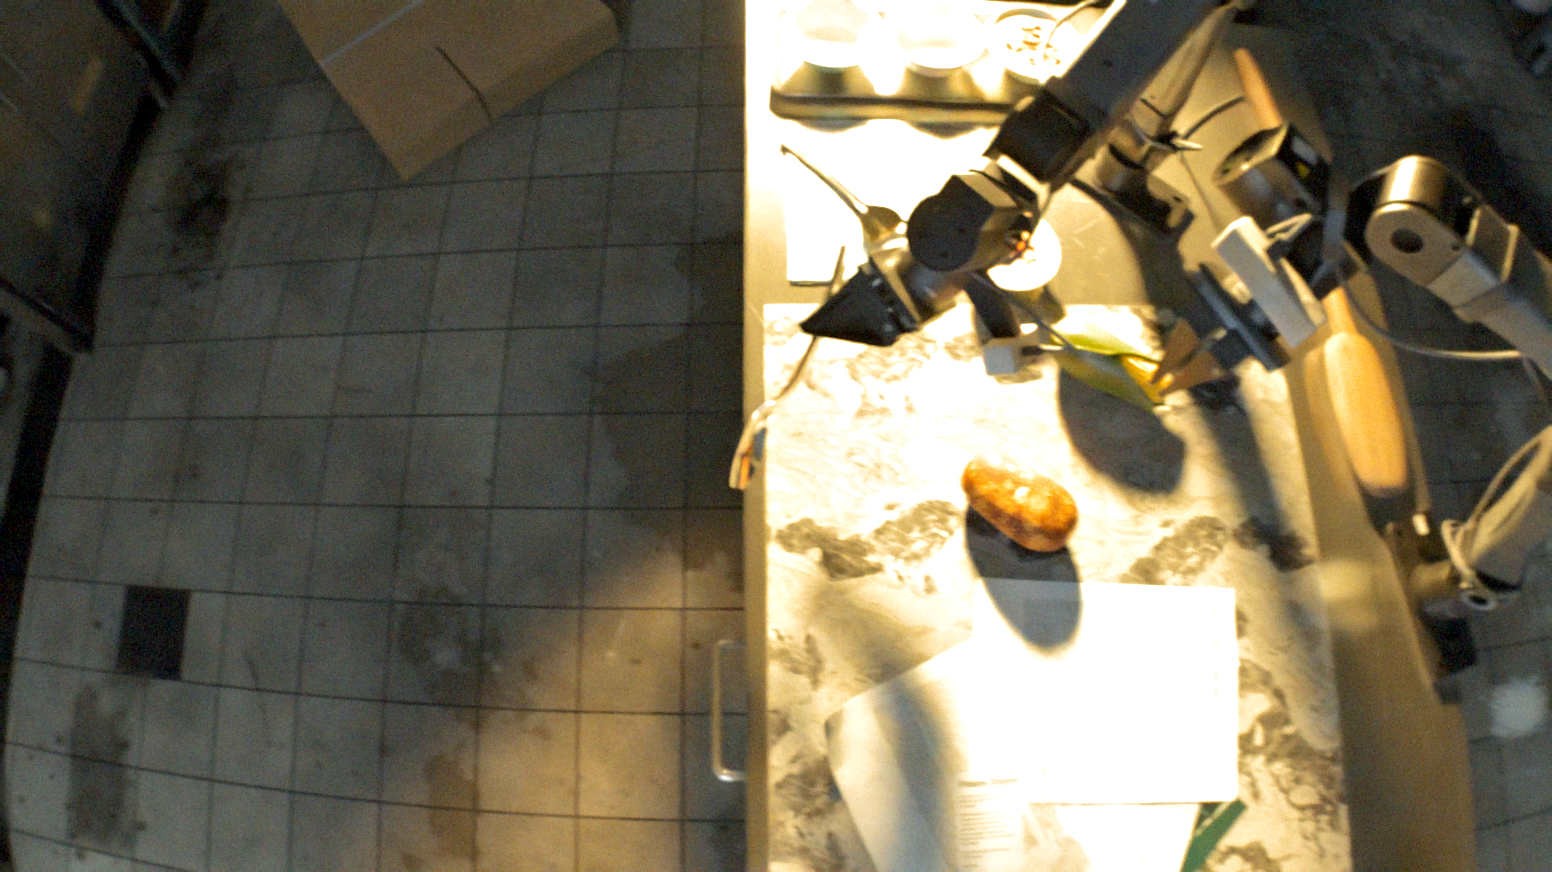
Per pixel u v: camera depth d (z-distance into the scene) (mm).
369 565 1642
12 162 1501
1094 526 843
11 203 1511
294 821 1456
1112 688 784
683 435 1743
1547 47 2063
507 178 1966
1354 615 808
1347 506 851
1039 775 756
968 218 602
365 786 1488
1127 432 878
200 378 1787
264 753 1501
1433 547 814
